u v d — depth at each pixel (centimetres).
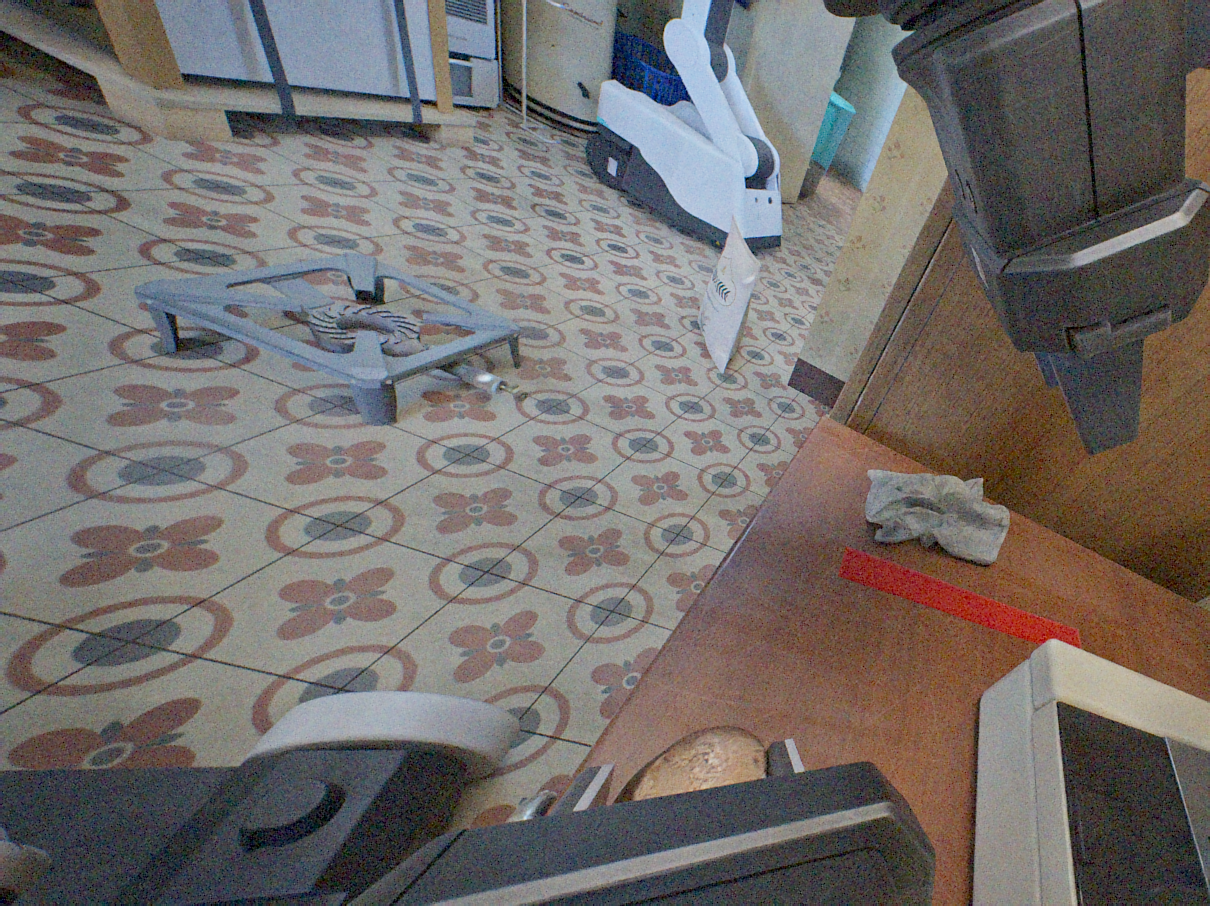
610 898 7.9
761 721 18.9
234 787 39.3
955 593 30.3
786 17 197.9
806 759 18.9
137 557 55.9
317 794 38.3
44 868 18.3
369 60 118.4
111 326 69.3
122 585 53.9
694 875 8.6
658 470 104.1
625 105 160.6
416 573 69.0
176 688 51.2
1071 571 40.1
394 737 45.7
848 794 11.2
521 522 81.5
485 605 70.9
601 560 84.5
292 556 63.1
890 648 24.7
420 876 7.7
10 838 34.2
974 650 27.8
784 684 20.4
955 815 20.6
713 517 103.6
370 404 76.9
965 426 41.0
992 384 38.4
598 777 13.5
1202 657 42.3
